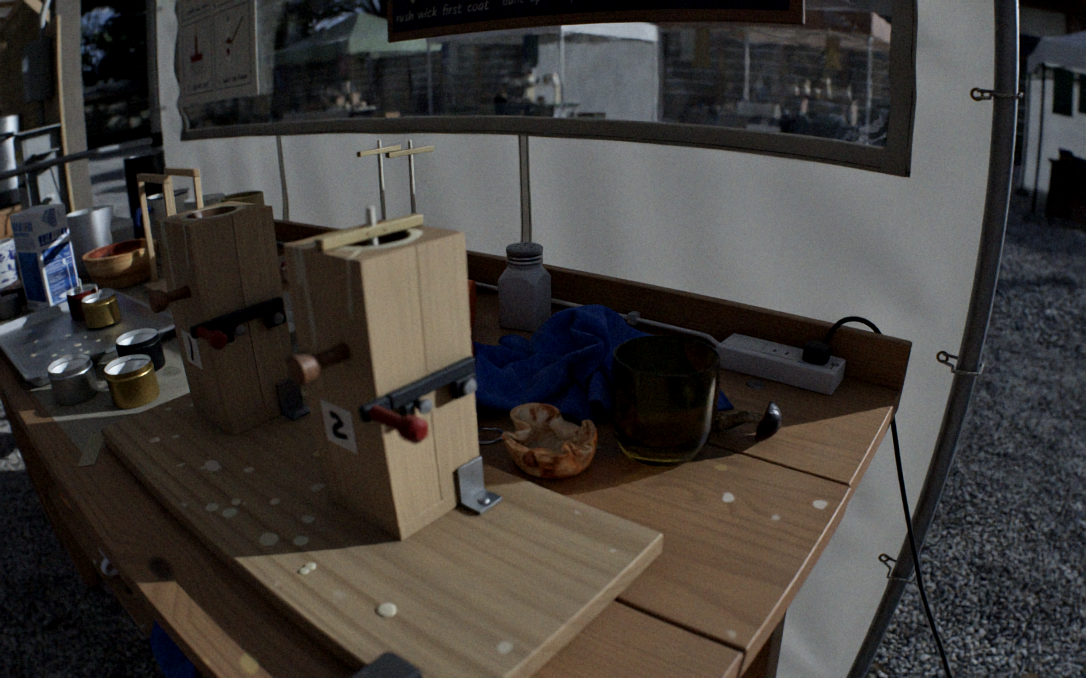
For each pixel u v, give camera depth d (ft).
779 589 1.223
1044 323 9.717
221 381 1.620
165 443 1.634
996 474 5.765
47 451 1.658
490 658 1.017
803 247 2.352
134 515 1.415
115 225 3.945
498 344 2.407
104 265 3.080
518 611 1.124
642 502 1.523
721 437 1.784
